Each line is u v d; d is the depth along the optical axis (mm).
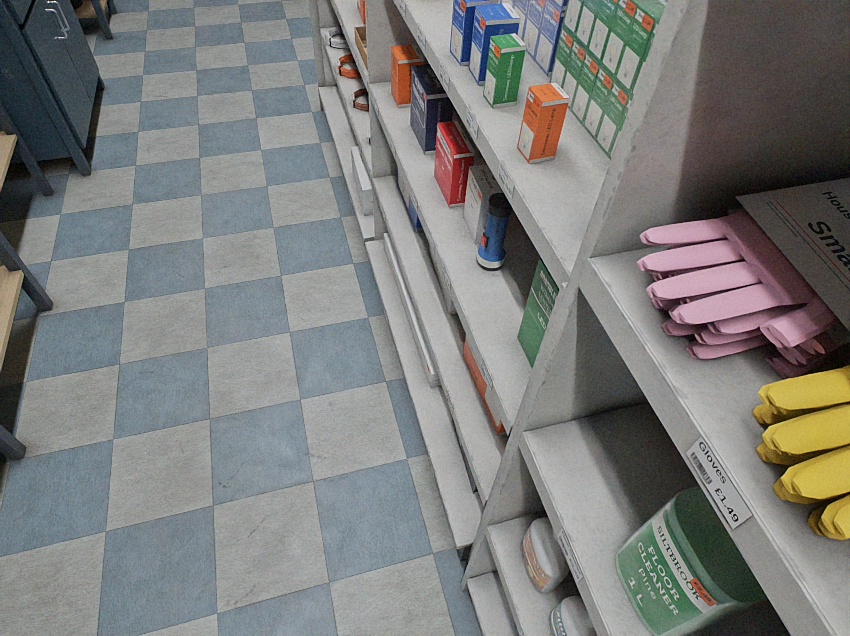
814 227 453
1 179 2099
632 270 513
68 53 2588
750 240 445
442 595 1520
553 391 720
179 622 1458
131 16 3716
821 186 484
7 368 1935
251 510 1650
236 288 2206
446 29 1158
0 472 1698
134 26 3624
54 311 2102
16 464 1716
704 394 429
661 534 556
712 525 527
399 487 1710
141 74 3238
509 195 852
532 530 989
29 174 2618
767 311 421
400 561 1572
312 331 2082
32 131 2421
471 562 1328
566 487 741
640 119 413
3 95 2283
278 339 2053
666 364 446
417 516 1655
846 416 346
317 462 1753
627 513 722
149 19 3697
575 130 931
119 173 2645
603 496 735
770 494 380
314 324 2104
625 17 779
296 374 1959
